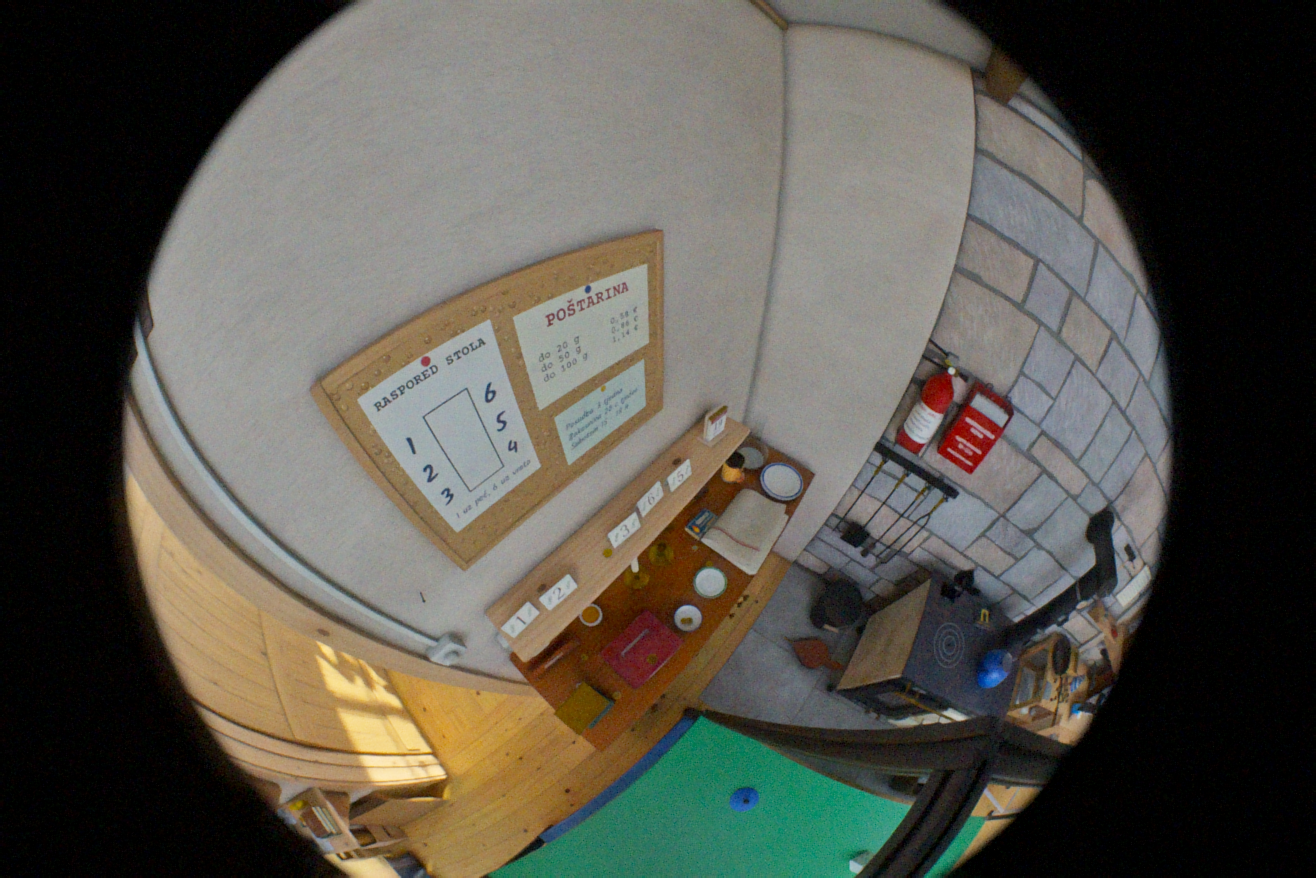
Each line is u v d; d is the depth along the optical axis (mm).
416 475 382
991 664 540
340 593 318
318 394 226
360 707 787
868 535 1280
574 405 583
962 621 787
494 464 495
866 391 1018
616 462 821
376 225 211
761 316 1132
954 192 421
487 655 748
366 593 374
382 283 253
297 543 250
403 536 413
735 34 309
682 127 427
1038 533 596
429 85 141
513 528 595
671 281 648
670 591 1022
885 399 975
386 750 674
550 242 399
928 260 613
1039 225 241
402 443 347
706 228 642
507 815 787
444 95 164
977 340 614
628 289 542
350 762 410
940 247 560
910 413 865
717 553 1113
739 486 1314
